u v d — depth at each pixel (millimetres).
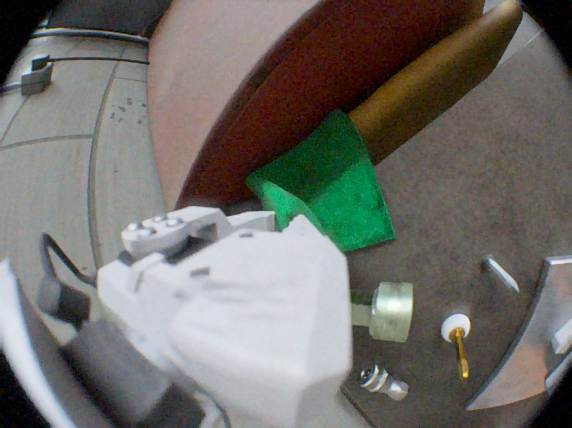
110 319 92
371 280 122
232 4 75
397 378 112
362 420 178
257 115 115
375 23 67
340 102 145
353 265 129
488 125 58
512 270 57
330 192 130
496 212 65
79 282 83
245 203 312
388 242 112
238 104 92
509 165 54
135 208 166
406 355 108
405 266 107
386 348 119
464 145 73
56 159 88
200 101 104
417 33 77
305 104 128
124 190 162
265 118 122
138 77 259
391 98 115
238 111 97
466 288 81
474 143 68
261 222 100
